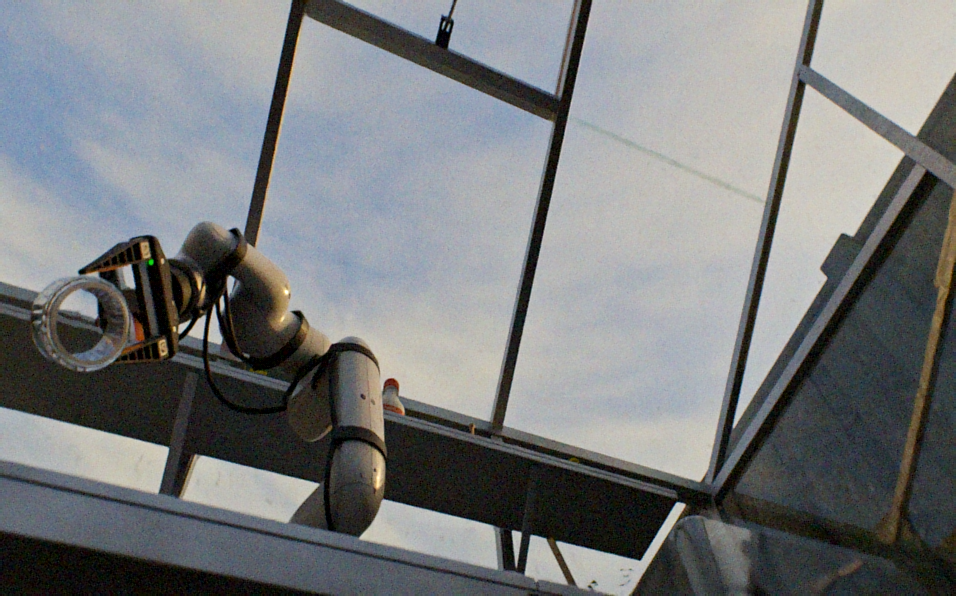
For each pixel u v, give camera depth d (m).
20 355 0.960
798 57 1.591
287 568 0.411
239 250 0.868
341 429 0.785
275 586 0.400
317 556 0.425
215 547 0.402
